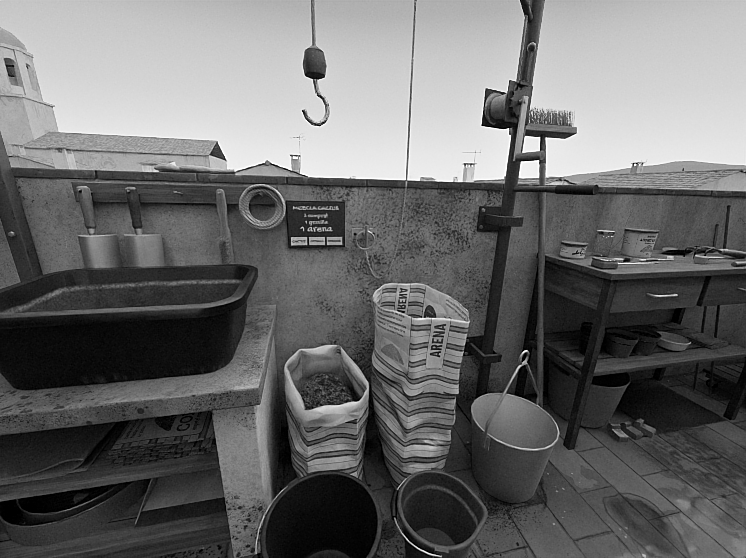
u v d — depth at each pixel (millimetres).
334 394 1148
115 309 638
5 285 1014
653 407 1573
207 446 838
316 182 1123
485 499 1085
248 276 894
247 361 817
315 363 1266
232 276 1009
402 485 906
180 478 1020
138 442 808
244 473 819
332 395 1140
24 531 808
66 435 891
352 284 1268
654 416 1505
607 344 1357
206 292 999
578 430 1282
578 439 1365
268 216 1126
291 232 1148
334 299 1271
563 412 1468
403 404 1012
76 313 614
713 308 1788
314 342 1308
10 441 850
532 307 1477
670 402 1615
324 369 1295
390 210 1215
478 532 787
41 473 777
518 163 1156
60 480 765
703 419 1499
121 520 893
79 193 922
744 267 1223
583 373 1217
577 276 1229
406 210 1229
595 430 1419
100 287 933
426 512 974
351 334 1333
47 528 813
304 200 1137
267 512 769
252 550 900
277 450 1204
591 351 1178
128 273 944
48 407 633
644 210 1482
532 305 1477
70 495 949
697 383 1797
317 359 1262
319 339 1309
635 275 1095
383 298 1248
